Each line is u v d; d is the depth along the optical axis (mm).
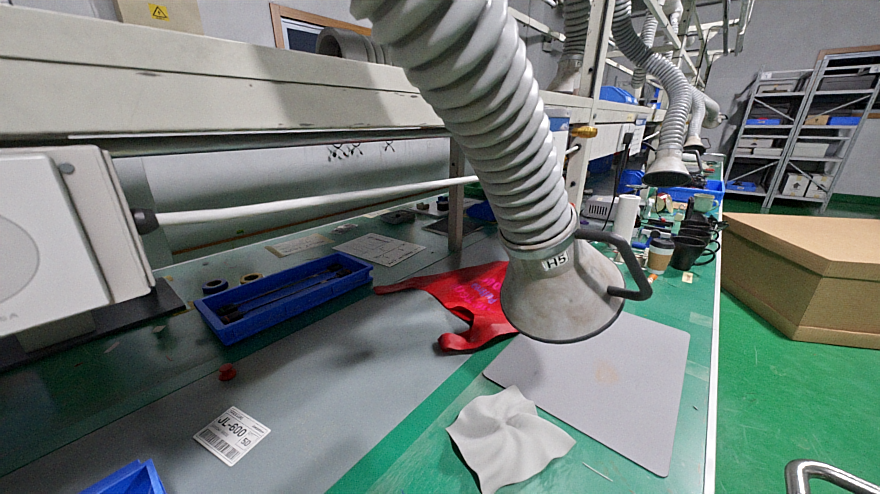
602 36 714
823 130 5095
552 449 456
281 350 683
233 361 650
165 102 187
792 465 437
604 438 489
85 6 1702
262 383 597
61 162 160
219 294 807
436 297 871
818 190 4541
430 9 176
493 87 227
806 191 4638
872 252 1861
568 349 679
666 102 1749
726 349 1864
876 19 4520
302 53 237
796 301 1945
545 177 304
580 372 617
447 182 424
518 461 434
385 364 643
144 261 196
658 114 1562
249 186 2769
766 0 5112
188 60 189
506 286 451
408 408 545
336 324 769
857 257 1777
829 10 4753
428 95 239
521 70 229
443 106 235
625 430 502
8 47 142
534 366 632
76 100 161
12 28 142
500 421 476
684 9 1605
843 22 4703
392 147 3892
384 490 423
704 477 439
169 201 2375
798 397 1541
